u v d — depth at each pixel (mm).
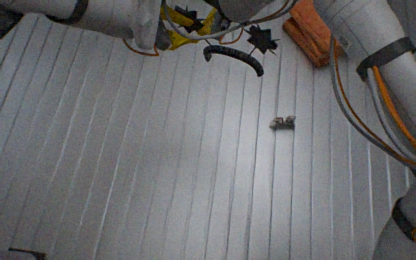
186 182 1027
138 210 992
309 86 1168
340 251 965
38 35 1215
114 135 1079
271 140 1088
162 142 1087
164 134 1098
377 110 365
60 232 963
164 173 1036
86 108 1112
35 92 1129
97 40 1224
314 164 1061
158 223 980
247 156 1065
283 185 1033
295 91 1169
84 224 973
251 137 1090
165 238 965
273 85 1166
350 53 427
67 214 982
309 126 1111
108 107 1116
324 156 1073
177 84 1157
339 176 1049
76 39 1213
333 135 1101
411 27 1279
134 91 1141
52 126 1097
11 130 1083
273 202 1012
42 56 1182
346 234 984
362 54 409
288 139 1091
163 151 1063
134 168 1039
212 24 643
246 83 1166
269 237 981
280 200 1015
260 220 991
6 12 387
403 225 465
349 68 1200
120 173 1032
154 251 951
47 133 1076
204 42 1226
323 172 1052
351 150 1083
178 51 1208
